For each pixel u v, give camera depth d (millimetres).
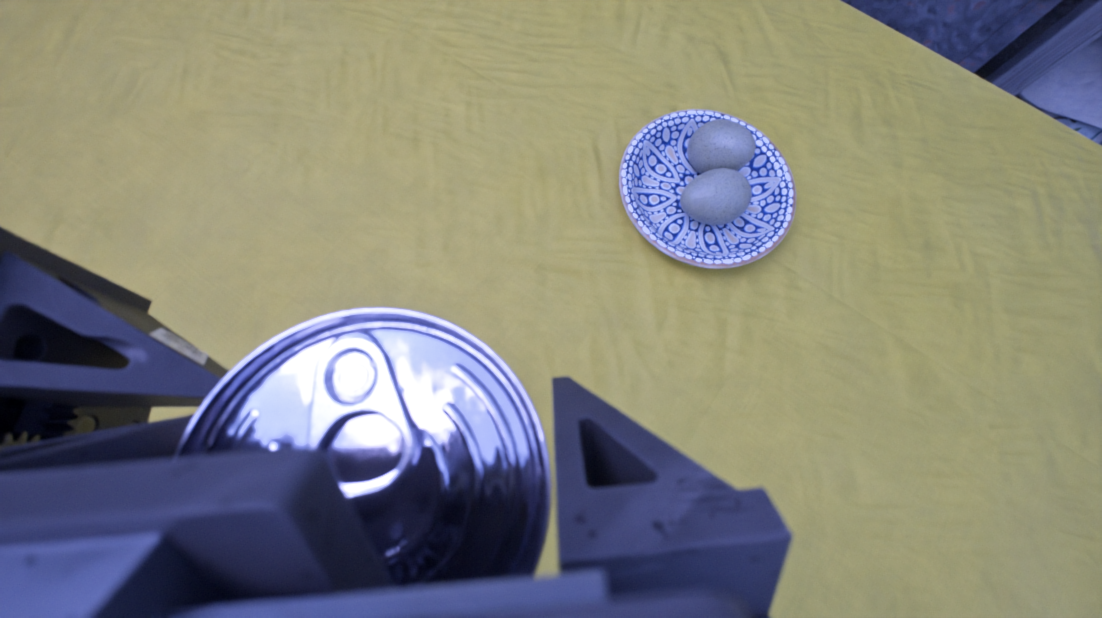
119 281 405
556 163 463
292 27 497
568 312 418
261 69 478
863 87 512
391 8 511
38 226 416
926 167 485
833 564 367
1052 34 715
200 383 94
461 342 88
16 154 436
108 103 458
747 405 401
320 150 454
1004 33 594
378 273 419
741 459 387
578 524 56
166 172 438
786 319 426
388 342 87
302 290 411
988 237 464
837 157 483
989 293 445
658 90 496
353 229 431
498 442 83
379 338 87
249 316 402
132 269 409
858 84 513
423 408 84
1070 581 372
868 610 358
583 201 452
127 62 473
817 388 409
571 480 64
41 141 441
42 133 444
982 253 458
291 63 483
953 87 520
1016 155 496
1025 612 363
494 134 469
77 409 104
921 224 464
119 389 85
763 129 488
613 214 449
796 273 441
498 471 82
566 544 54
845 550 370
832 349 420
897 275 446
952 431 403
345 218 433
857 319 430
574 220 445
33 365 78
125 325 88
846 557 369
